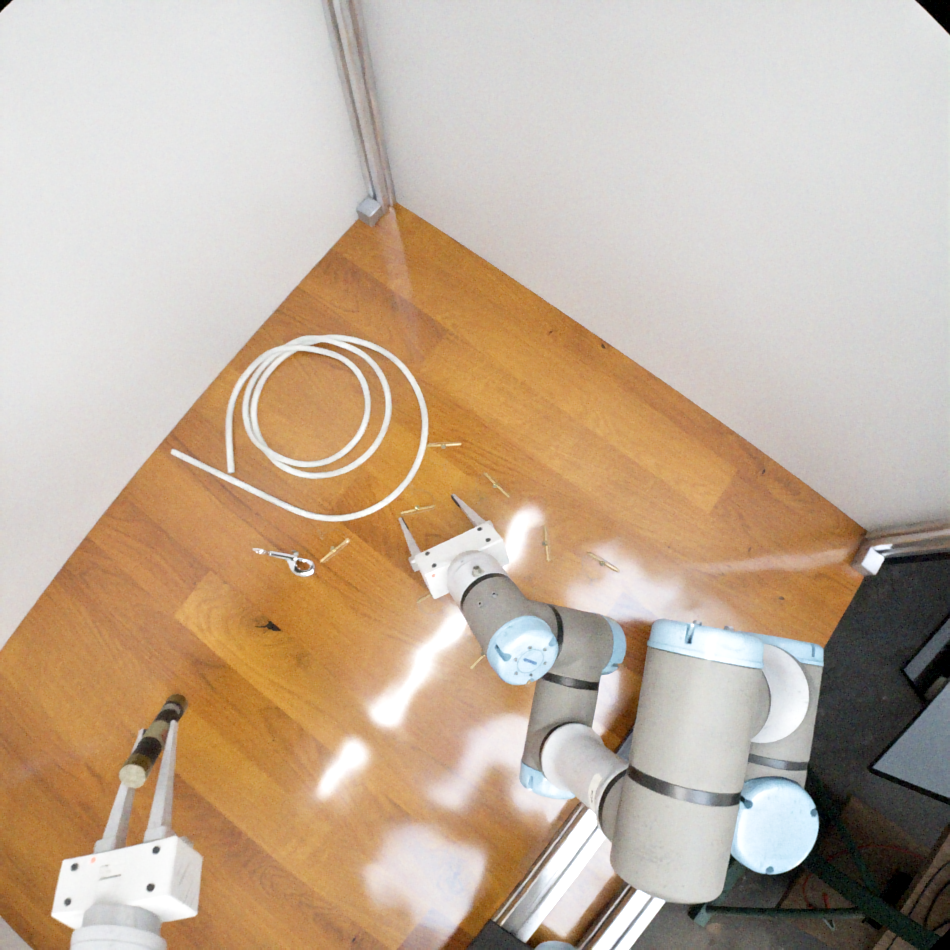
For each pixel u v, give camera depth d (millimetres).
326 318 837
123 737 725
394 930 678
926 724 1362
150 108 462
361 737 726
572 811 707
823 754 1473
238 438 803
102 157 455
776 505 781
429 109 632
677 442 798
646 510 780
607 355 824
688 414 806
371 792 713
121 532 778
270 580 765
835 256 452
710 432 801
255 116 570
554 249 717
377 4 531
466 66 538
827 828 1340
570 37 437
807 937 1373
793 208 442
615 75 444
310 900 686
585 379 817
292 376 820
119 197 497
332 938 676
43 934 666
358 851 698
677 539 773
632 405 809
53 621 754
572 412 808
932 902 887
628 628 751
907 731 1398
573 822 680
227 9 454
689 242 556
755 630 749
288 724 729
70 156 428
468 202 750
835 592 757
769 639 523
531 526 777
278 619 755
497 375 819
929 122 309
